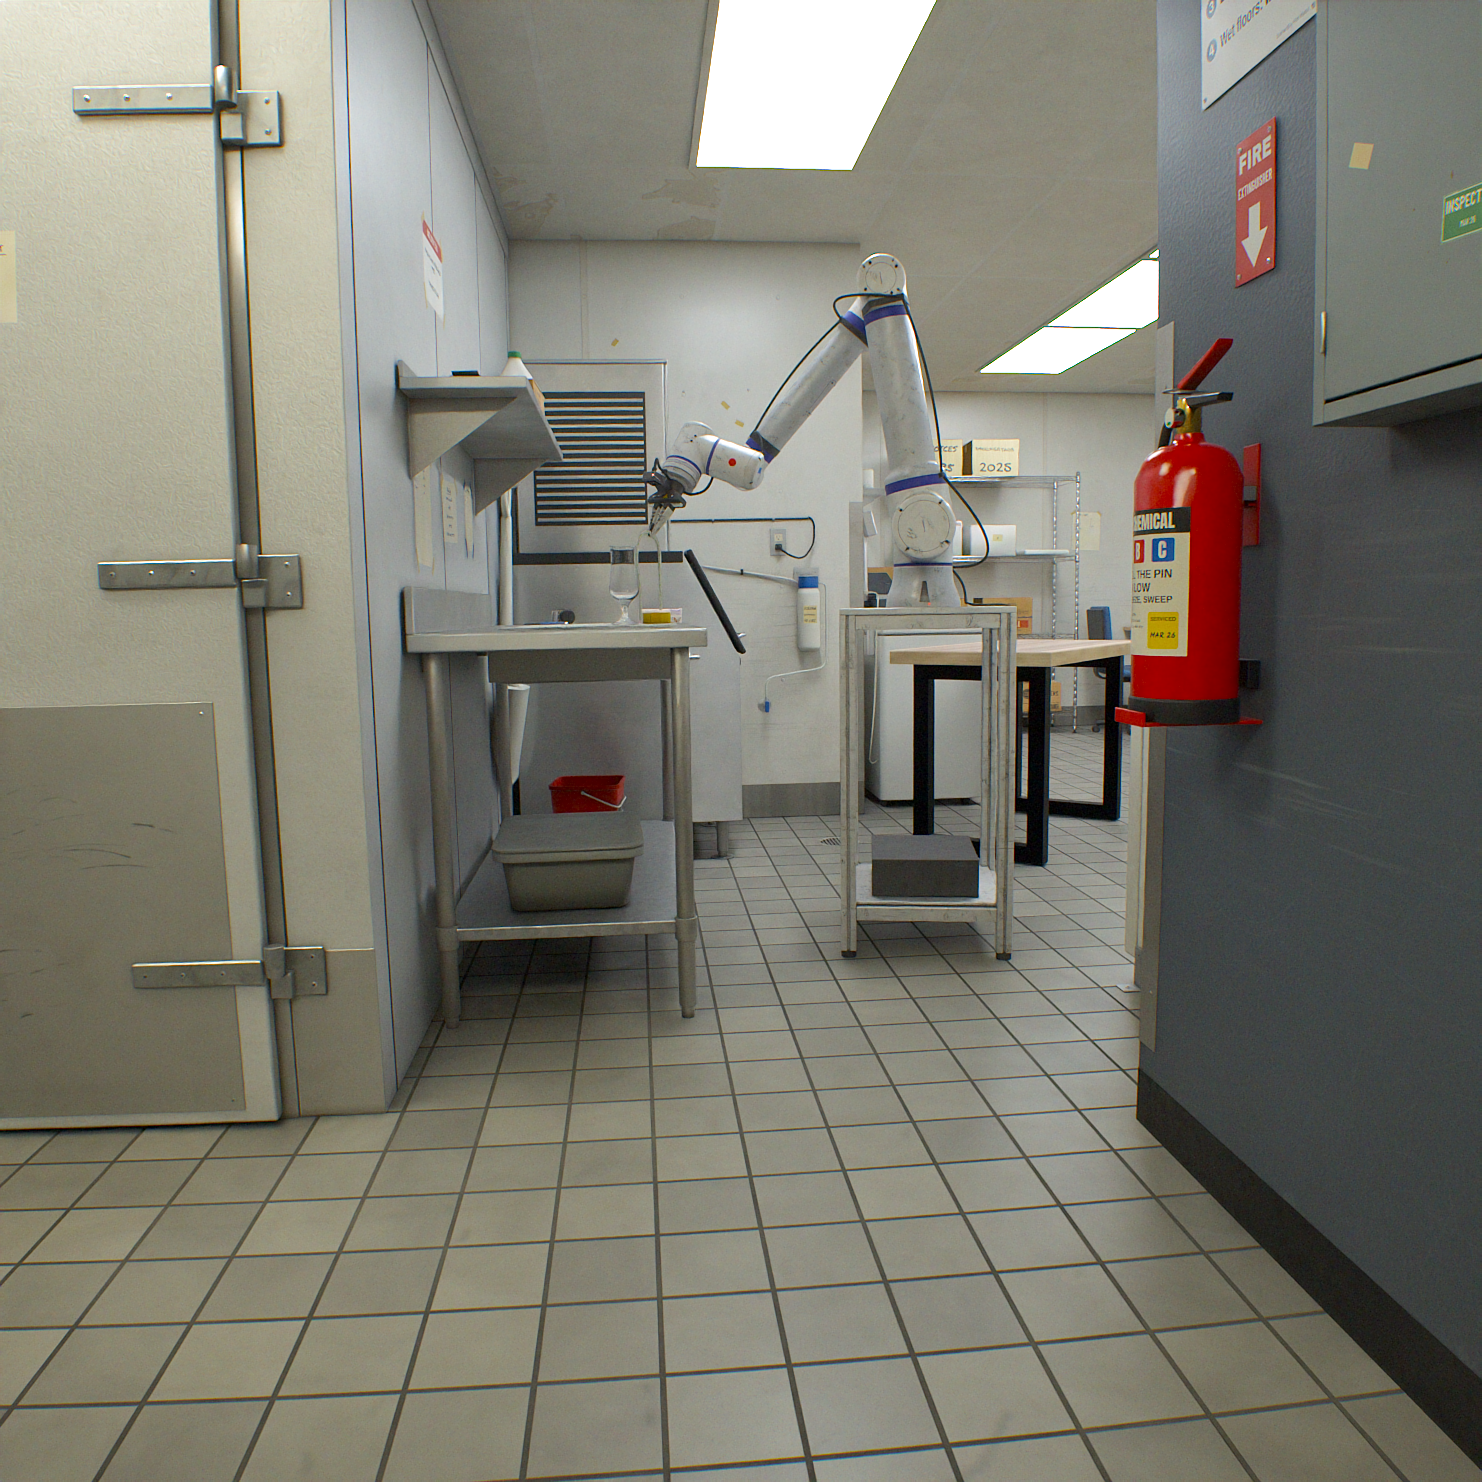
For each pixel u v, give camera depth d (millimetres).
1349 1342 1327
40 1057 1909
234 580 1841
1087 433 8036
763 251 4590
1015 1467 1151
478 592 3453
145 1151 1877
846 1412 1242
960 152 3683
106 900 1889
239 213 1822
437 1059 2276
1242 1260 1512
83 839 1874
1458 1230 1152
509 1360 1340
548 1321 1417
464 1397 1274
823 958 2903
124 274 1776
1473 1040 1131
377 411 2117
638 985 2717
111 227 1766
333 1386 1291
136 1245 1588
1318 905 1404
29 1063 1909
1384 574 1258
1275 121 1424
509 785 3570
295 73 1806
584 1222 1655
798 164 3748
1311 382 1383
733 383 4642
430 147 2731
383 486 2158
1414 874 1221
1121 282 5181
